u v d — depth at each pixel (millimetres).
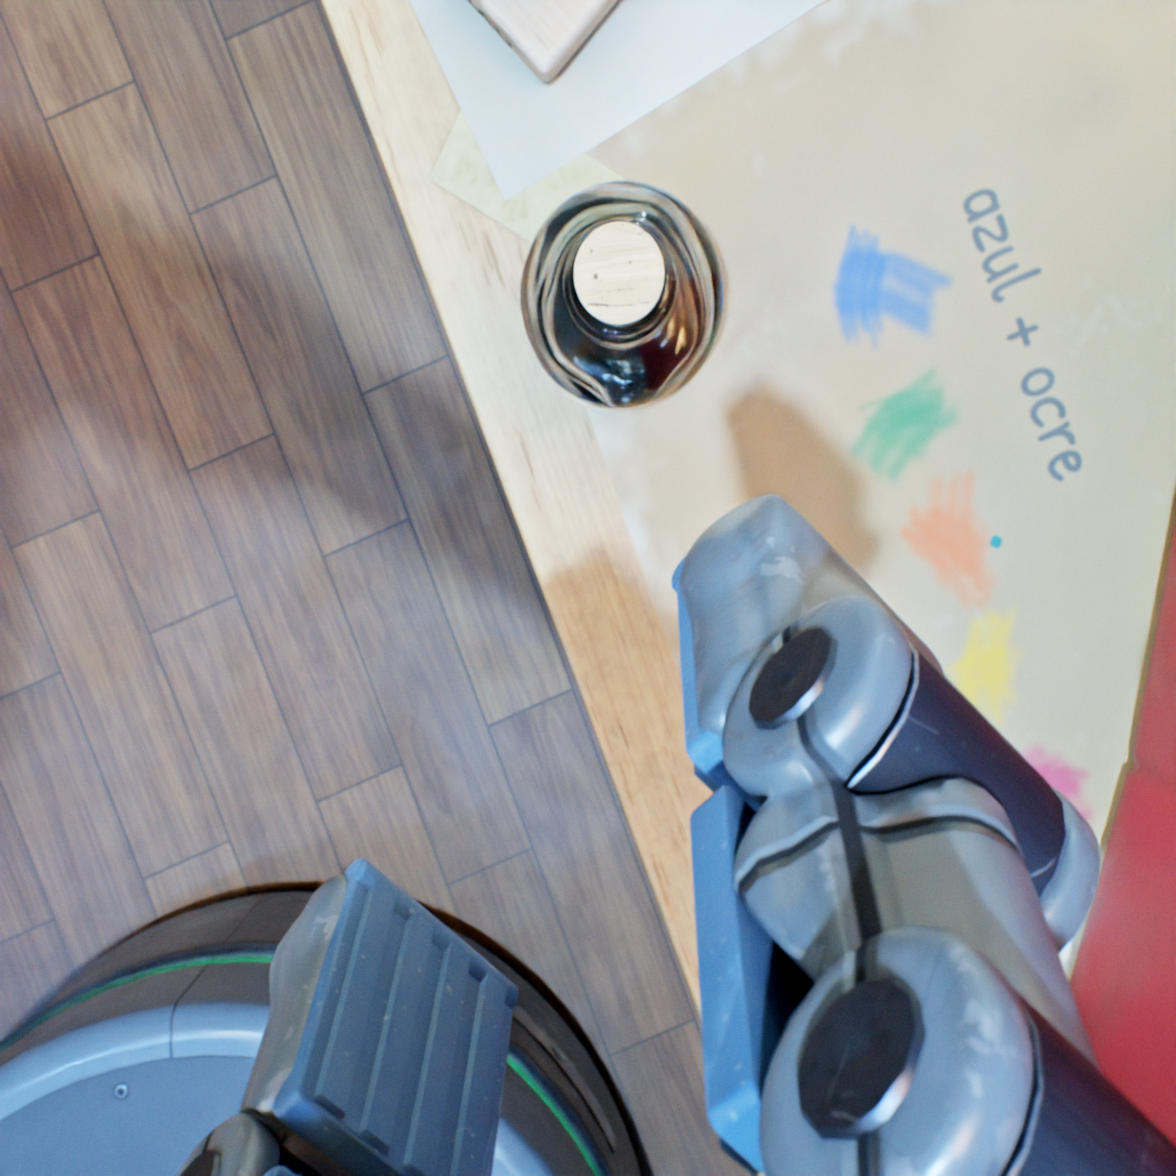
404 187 350
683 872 359
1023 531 350
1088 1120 72
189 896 1135
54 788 1133
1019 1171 69
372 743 1122
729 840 98
